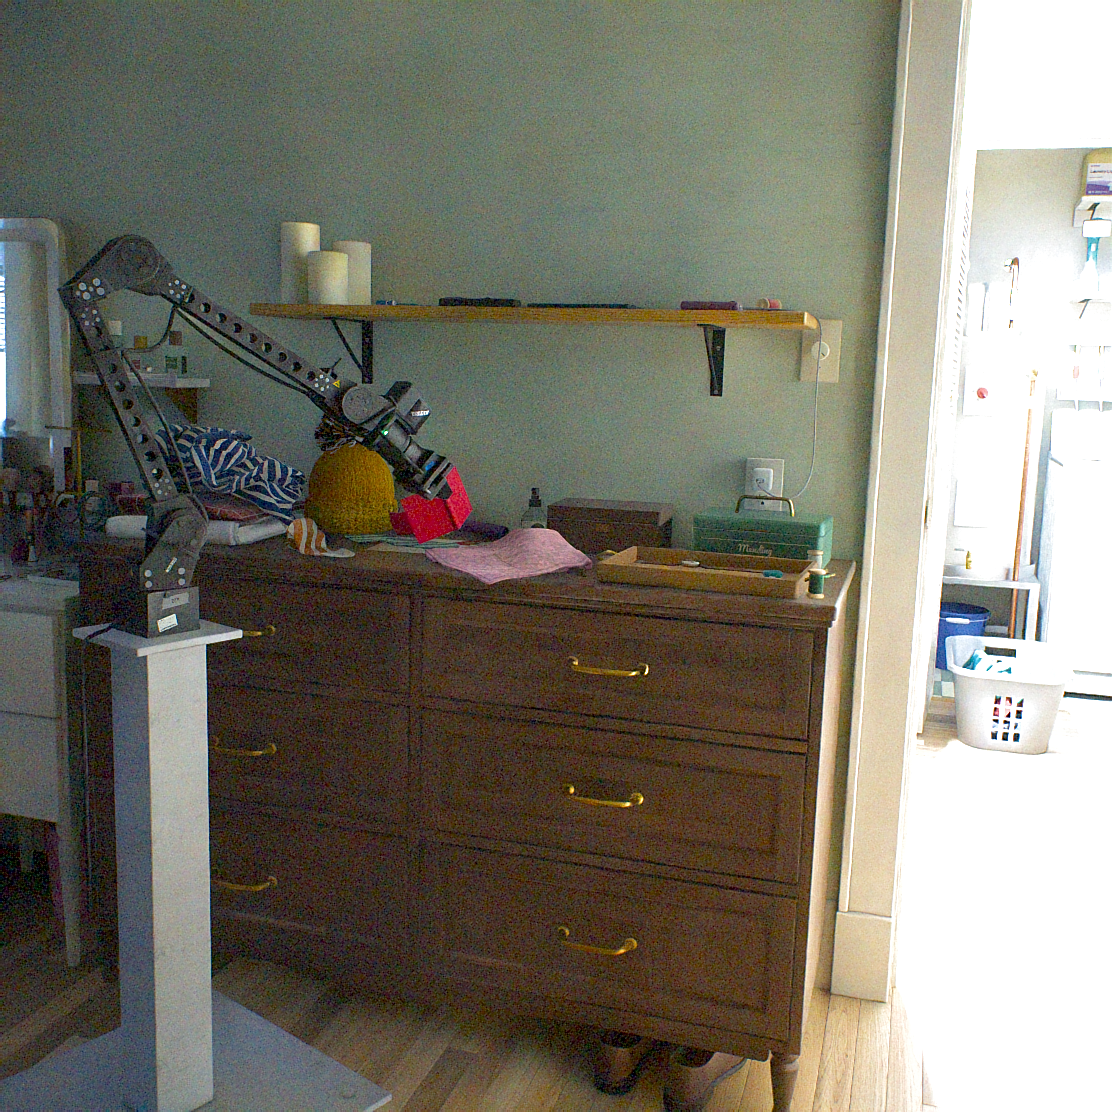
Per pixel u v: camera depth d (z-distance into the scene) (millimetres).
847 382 2168
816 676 1772
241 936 2143
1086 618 4441
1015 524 4705
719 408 2244
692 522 2289
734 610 1778
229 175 2478
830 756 2060
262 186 2460
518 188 2300
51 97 2578
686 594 1798
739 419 2235
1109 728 4151
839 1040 2145
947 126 2045
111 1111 1860
